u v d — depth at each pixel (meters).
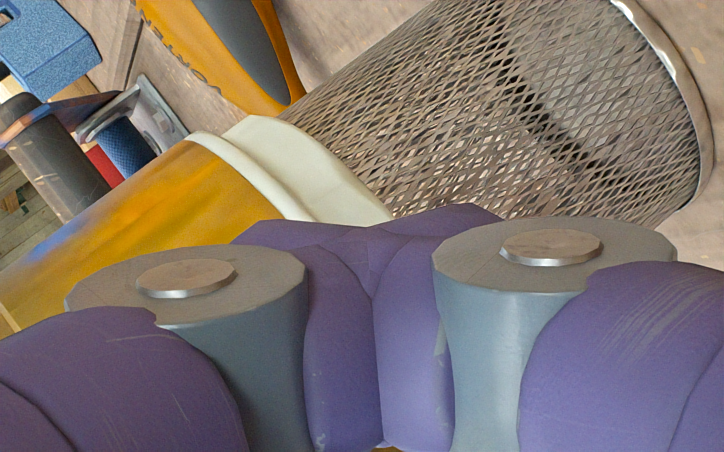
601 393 0.076
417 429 0.093
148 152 0.545
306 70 0.334
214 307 0.085
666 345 0.074
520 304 0.083
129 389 0.077
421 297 0.092
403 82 0.177
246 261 0.095
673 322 0.075
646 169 0.181
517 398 0.086
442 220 0.103
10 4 0.587
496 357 0.086
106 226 0.166
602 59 0.177
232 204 0.161
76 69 0.575
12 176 7.525
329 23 0.295
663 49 0.178
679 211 0.212
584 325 0.080
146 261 0.097
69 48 0.564
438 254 0.093
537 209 0.226
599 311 0.080
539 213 0.173
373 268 0.095
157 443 0.076
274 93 0.308
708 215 0.205
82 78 0.655
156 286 0.089
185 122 0.520
